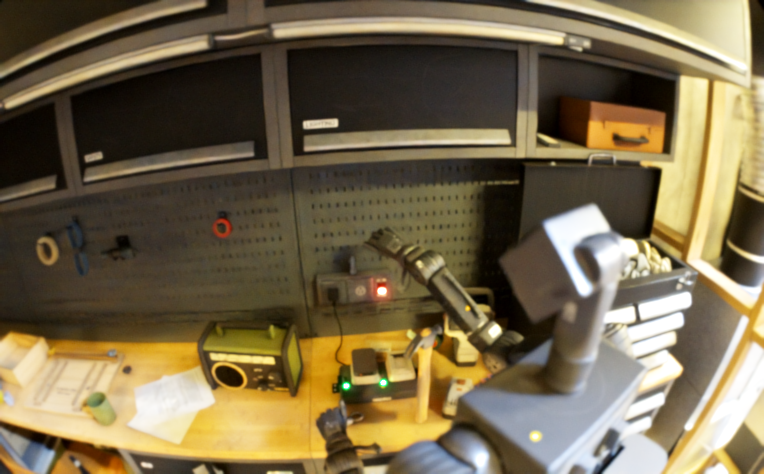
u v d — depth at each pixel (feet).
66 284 4.031
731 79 2.211
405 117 3.197
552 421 1.354
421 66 3.031
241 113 3.010
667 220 5.060
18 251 3.725
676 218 5.074
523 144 3.398
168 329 4.473
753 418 3.491
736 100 4.323
